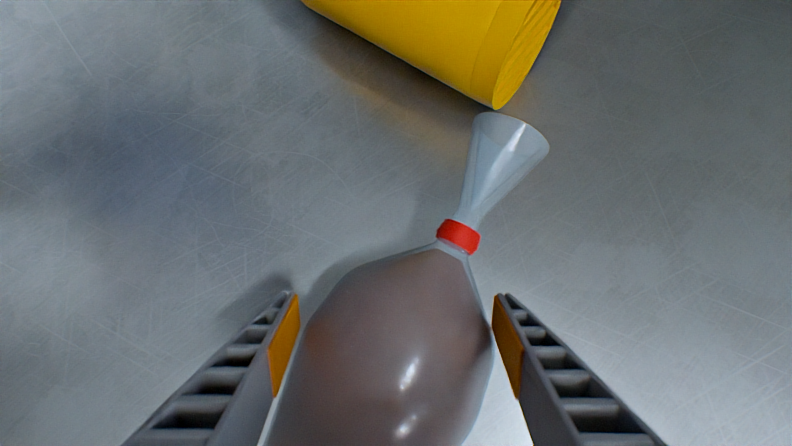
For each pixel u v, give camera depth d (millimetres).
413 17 193
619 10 248
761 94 223
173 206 218
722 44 236
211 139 231
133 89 246
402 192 214
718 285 190
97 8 271
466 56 187
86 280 207
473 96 208
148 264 208
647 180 210
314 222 211
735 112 220
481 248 202
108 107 243
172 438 82
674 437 170
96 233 215
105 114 241
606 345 184
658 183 209
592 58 237
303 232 210
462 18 181
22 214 221
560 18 248
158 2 270
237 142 230
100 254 211
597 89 230
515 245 202
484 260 200
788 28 237
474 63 187
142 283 205
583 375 99
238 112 237
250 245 209
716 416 172
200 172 225
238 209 216
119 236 214
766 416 171
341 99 236
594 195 208
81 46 260
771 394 174
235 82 244
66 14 270
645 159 214
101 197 222
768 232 197
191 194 220
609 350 183
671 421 172
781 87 224
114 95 245
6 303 205
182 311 199
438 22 188
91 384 189
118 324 198
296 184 219
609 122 222
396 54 222
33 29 267
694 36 239
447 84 218
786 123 217
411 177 217
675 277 192
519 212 207
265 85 242
